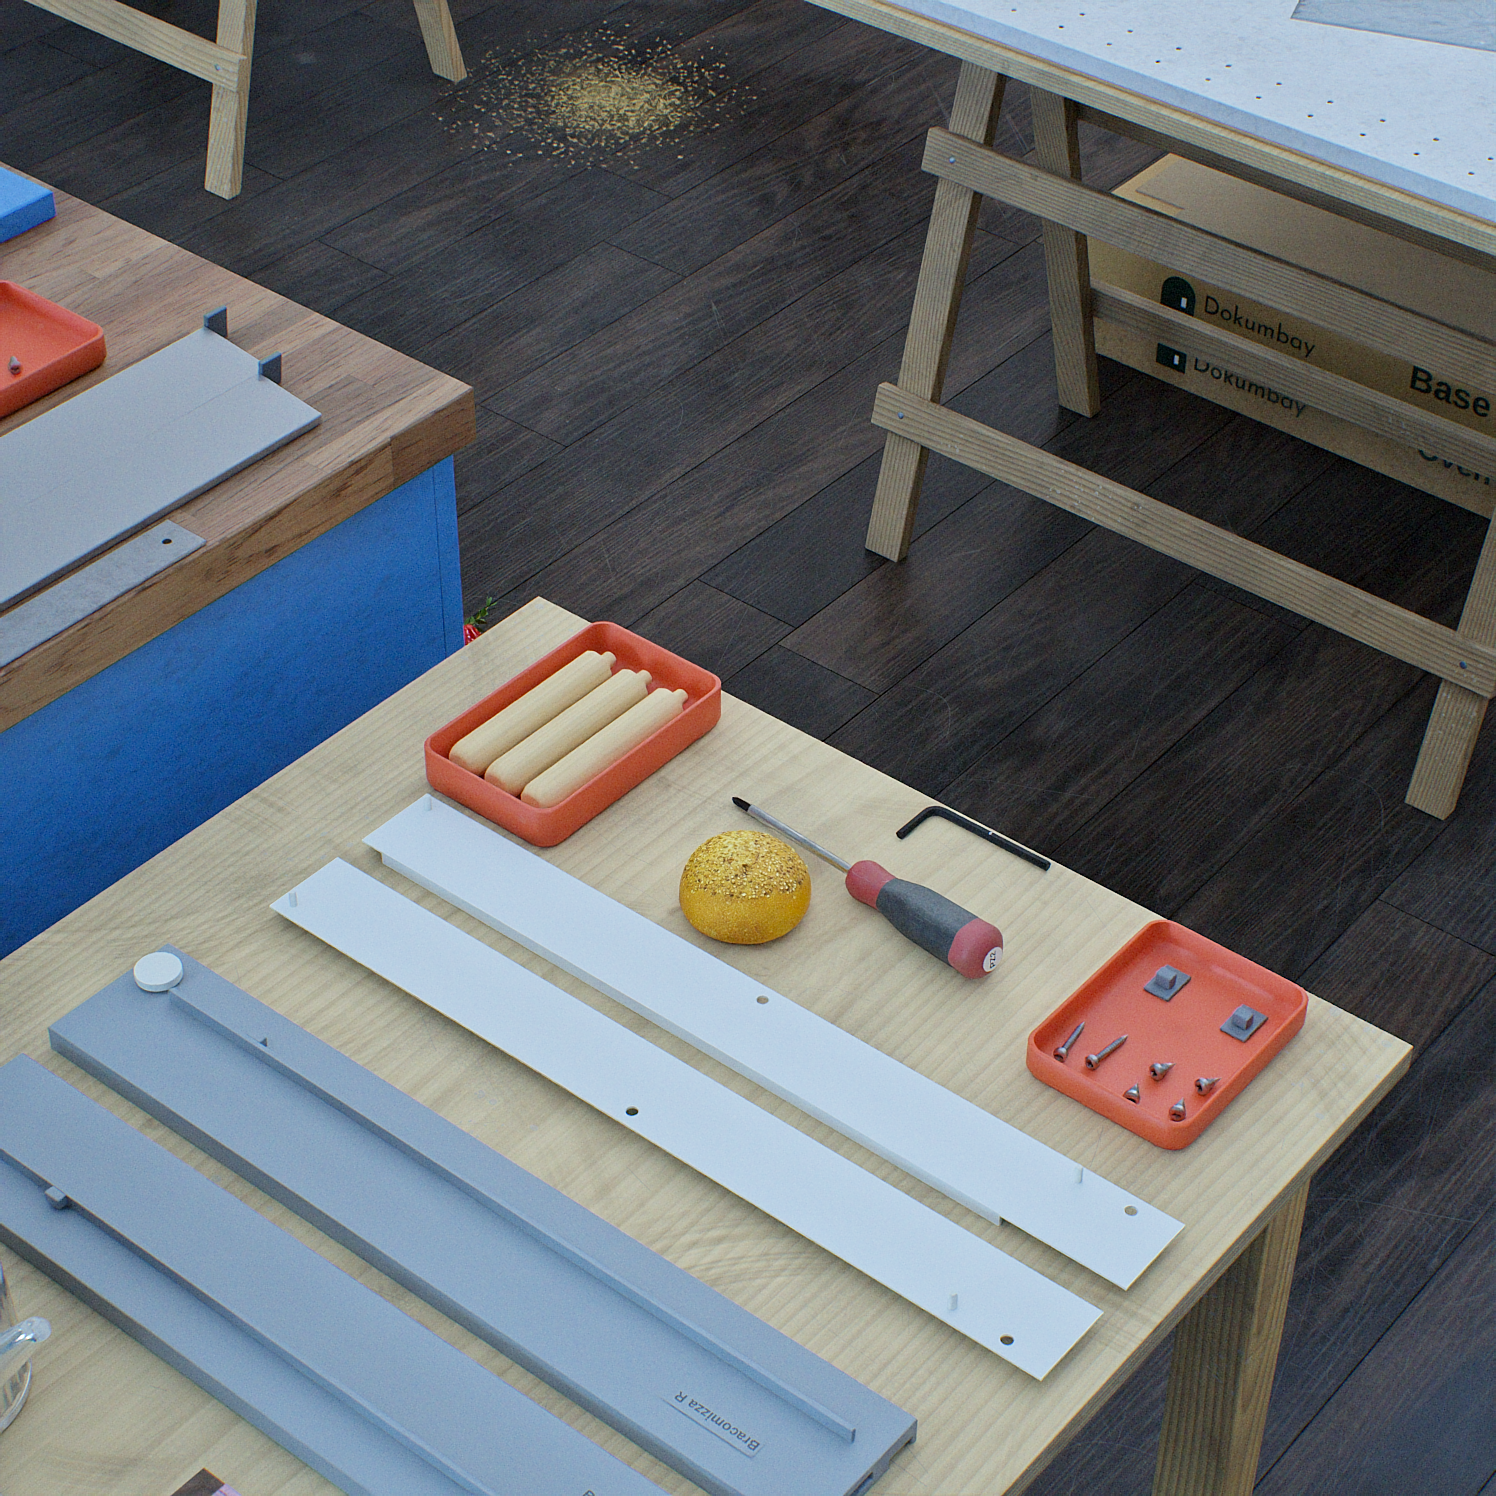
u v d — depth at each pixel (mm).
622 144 3959
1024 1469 1394
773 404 3492
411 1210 1487
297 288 3671
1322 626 3183
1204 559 3003
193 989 1603
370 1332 1429
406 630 1906
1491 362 2757
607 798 1736
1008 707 3071
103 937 1656
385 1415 1381
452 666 1845
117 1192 1493
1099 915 1682
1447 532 3317
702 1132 1538
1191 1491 1808
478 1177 1505
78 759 1712
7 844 1695
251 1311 1437
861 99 4064
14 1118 1530
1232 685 3104
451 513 1892
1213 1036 1605
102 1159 1510
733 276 3708
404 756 1778
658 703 1777
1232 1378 1727
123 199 3829
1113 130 3143
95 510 1707
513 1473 1368
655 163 3921
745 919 1644
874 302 3667
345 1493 1378
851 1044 1587
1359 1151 2610
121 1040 1574
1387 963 2791
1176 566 3261
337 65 4116
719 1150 1528
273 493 1742
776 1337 1430
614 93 4067
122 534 1700
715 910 1647
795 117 4023
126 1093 1560
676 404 3489
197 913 1672
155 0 4257
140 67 4103
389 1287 1470
